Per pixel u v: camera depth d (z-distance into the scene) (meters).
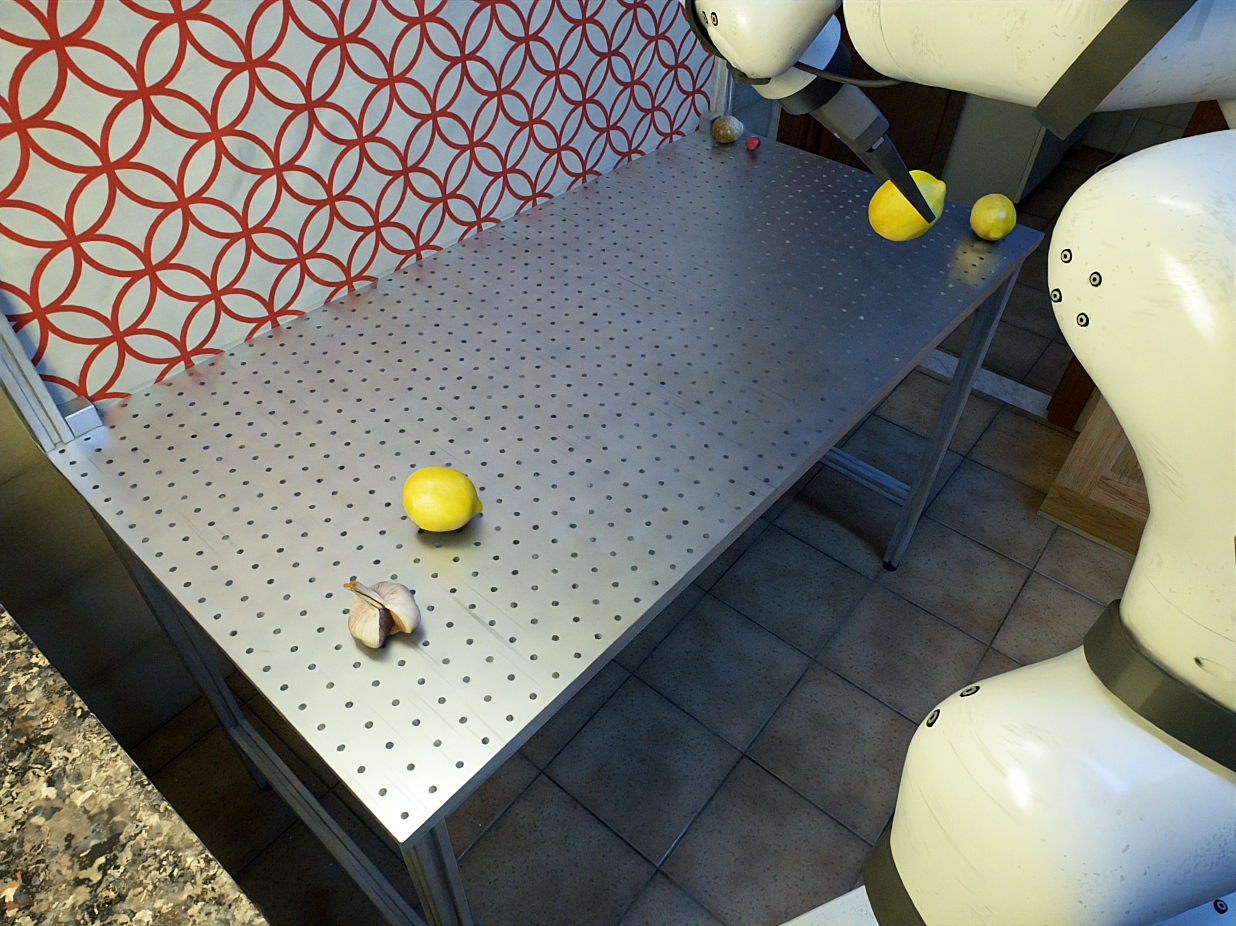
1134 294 0.244
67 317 0.823
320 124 0.930
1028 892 0.278
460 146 1.095
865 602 1.695
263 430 0.874
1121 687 0.290
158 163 0.819
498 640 0.692
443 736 0.628
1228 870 0.280
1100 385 0.277
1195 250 0.230
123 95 0.768
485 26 1.036
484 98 1.088
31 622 1.172
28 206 0.752
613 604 0.721
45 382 0.836
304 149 0.929
